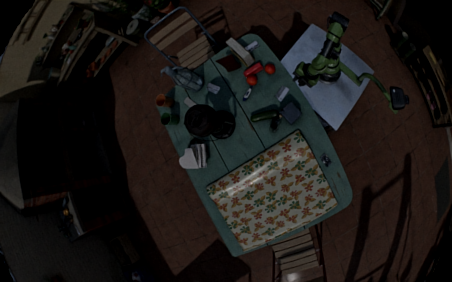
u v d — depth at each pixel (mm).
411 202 1125
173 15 2019
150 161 2231
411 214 1115
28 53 1153
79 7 1270
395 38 1015
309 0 1385
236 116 1040
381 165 1300
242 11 1687
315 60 566
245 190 1042
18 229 1111
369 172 1357
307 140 910
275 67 940
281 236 983
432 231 874
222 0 1757
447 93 412
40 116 1785
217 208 1116
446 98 465
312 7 1390
